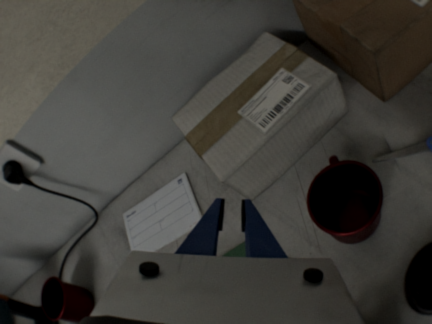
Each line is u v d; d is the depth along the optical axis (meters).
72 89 0.476
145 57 0.499
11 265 0.666
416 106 0.434
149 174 0.638
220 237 0.507
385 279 0.363
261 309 0.078
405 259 0.360
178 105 0.593
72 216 0.657
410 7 0.368
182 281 0.090
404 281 0.336
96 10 0.409
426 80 0.439
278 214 0.478
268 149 0.443
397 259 0.366
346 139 0.474
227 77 0.511
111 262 0.591
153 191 0.614
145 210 0.597
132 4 0.429
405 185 0.401
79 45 0.434
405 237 0.373
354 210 0.420
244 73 0.496
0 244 0.606
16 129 0.468
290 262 0.102
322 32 0.494
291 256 0.441
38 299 0.656
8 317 0.481
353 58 0.455
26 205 0.578
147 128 0.597
